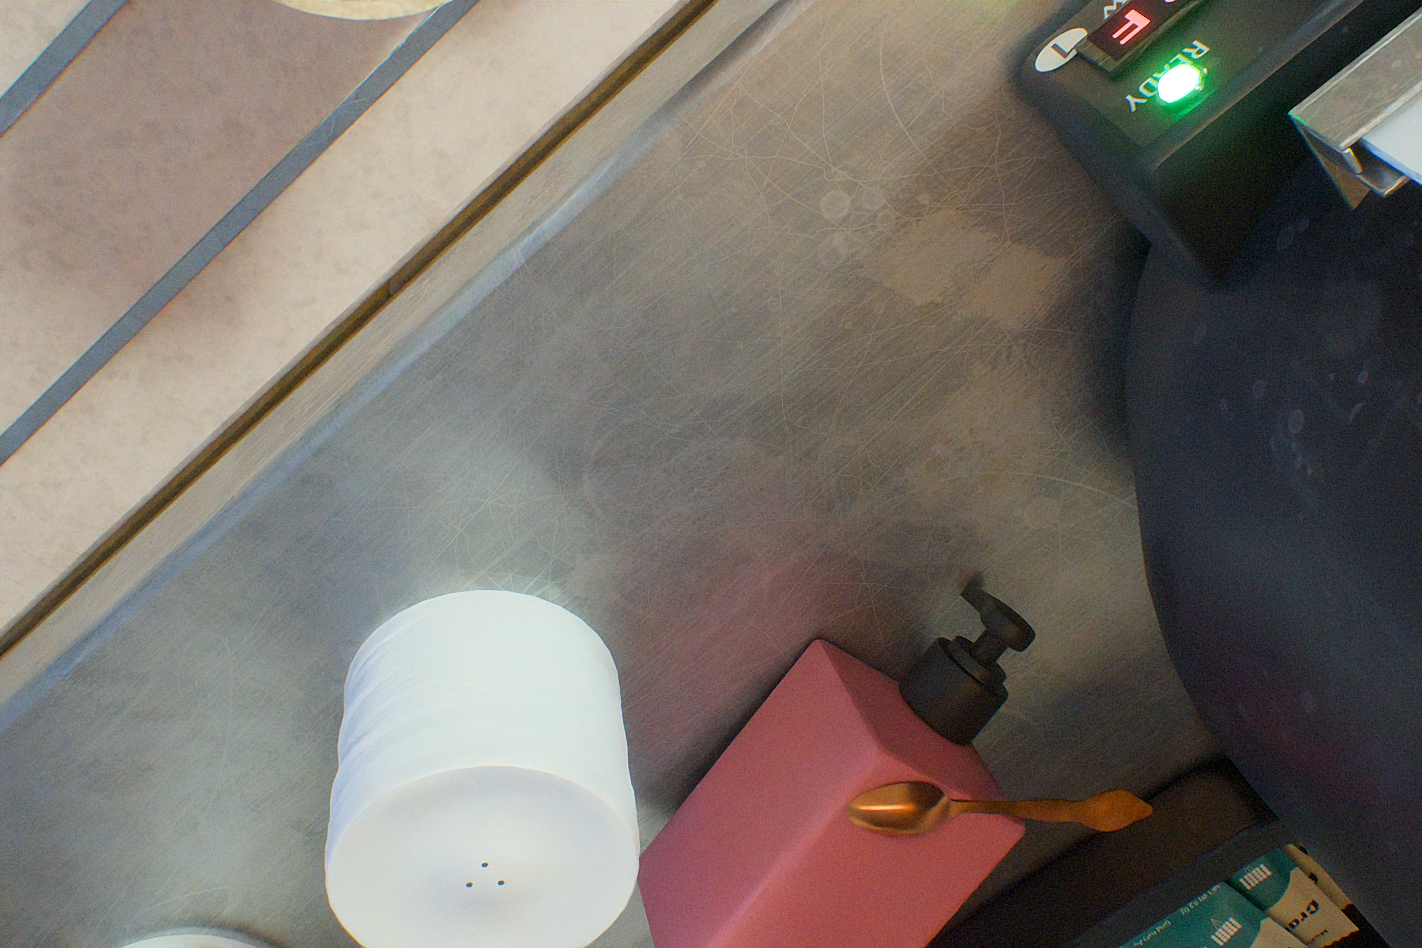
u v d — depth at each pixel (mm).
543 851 470
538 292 460
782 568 533
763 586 537
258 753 543
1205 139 343
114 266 499
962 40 437
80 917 573
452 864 465
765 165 449
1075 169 466
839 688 521
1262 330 345
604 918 488
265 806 557
